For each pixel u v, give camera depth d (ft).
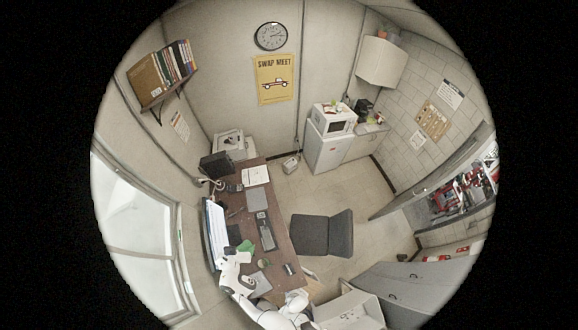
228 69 2.856
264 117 4.983
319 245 3.796
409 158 4.945
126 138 0.782
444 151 2.893
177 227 1.826
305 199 6.288
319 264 4.544
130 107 0.737
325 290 3.801
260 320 0.843
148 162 1.333
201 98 3.208
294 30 2.382
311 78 4.097
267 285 2.334
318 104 4.661
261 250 2.950
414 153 4.573
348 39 2.831
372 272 3.665
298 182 6.800
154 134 1.537
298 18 2.028
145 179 1.219
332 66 3.804
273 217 3.499
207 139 4.601
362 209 5.990
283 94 4.355
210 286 1.678
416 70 2.782
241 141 4.389
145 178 1.207
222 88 3.297
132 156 0.932
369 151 7.080
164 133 1.889
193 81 2.600
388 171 6.637
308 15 1.965
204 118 3.864
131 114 0.828
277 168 7.238
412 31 1.600
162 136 1.814
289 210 5.953
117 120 0.529
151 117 1.403
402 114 4.614
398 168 5.820
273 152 7.062
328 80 4.334
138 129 1.060
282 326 0.766
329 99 5.201
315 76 4.058
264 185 4.049
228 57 2.531
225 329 0.935
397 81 3.729
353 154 6.587
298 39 2.683
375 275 3.290
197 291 1.230
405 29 1.817
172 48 1.004
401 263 2.919
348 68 3.975
